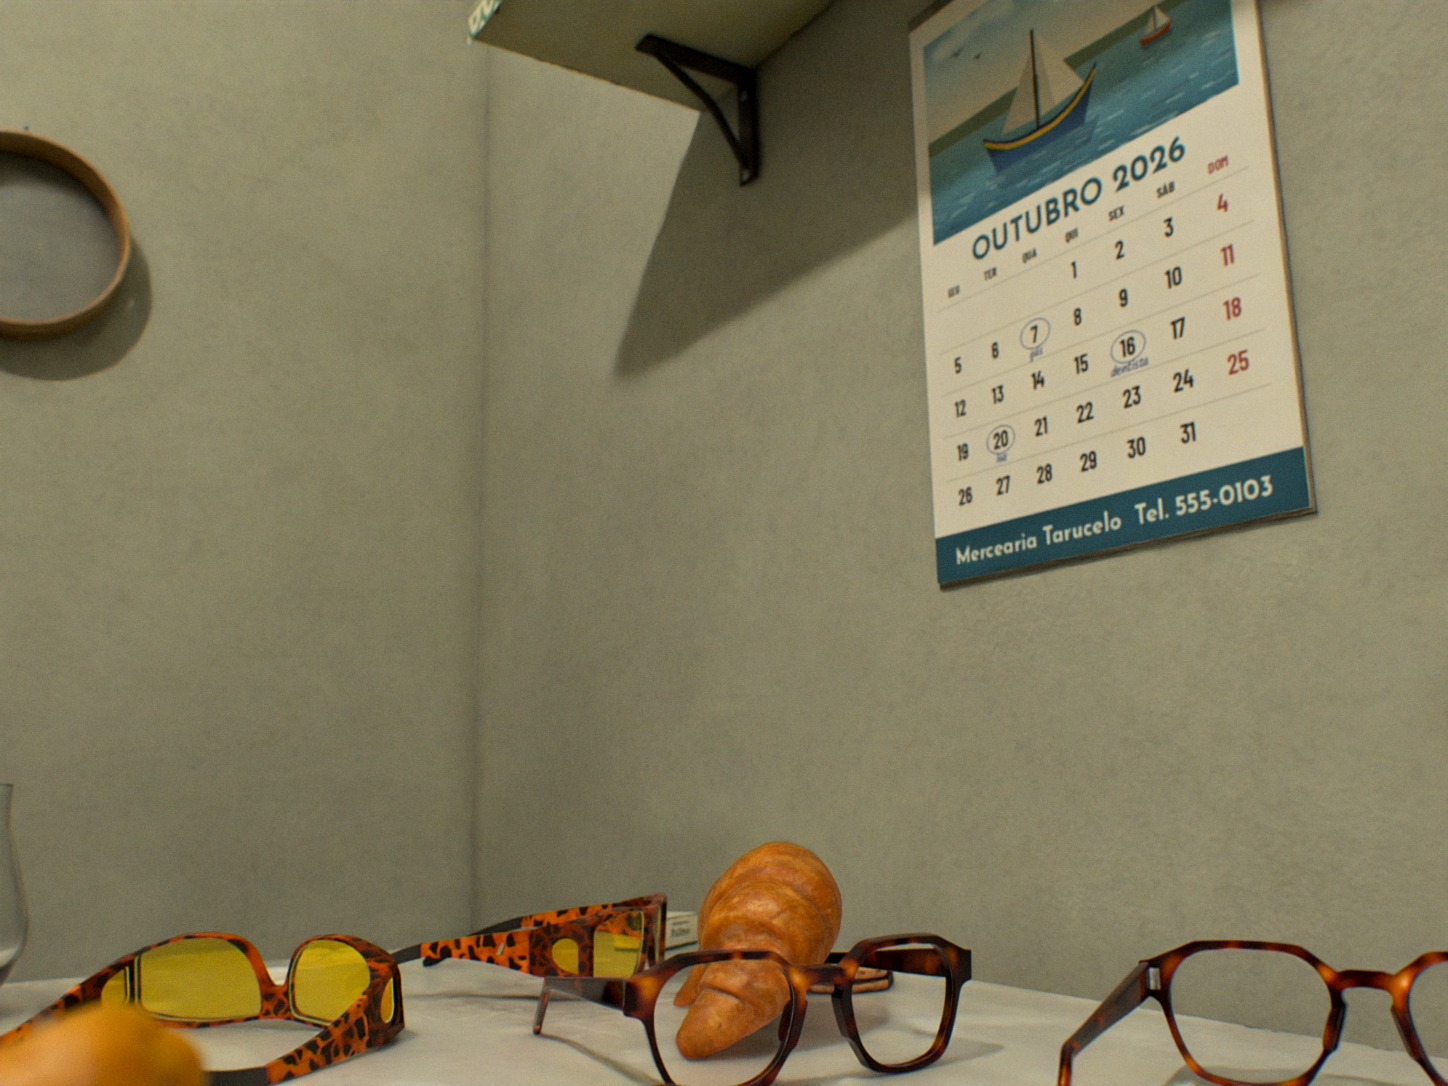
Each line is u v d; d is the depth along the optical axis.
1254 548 0.625
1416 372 0.564
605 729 1.183
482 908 1.388
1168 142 0.686
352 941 0.546
